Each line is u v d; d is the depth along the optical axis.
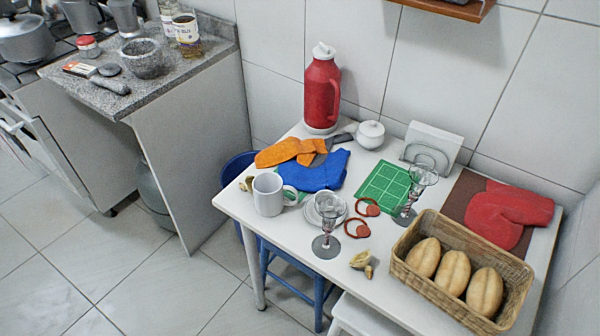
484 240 0.811
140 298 1.585
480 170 1.088
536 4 0.767
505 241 0.890
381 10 0.974
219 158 1.587
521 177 1.023
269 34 1.263
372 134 1.094
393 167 1.092
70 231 1.827
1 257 1.727
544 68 0.829
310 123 1.174
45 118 1.374
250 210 0.984
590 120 0.837
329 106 1.116
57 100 1.382
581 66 0.786
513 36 0.828
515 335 0.759
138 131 1.167
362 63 1.109
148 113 1.169
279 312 1.541
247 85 1.506
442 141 0.999
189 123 1.342
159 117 1.213
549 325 0.756
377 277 0.848
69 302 1.574
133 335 1.478
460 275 0.794
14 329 1.498
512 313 0.710
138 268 1.684
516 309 0.703
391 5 0.950
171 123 1.269
